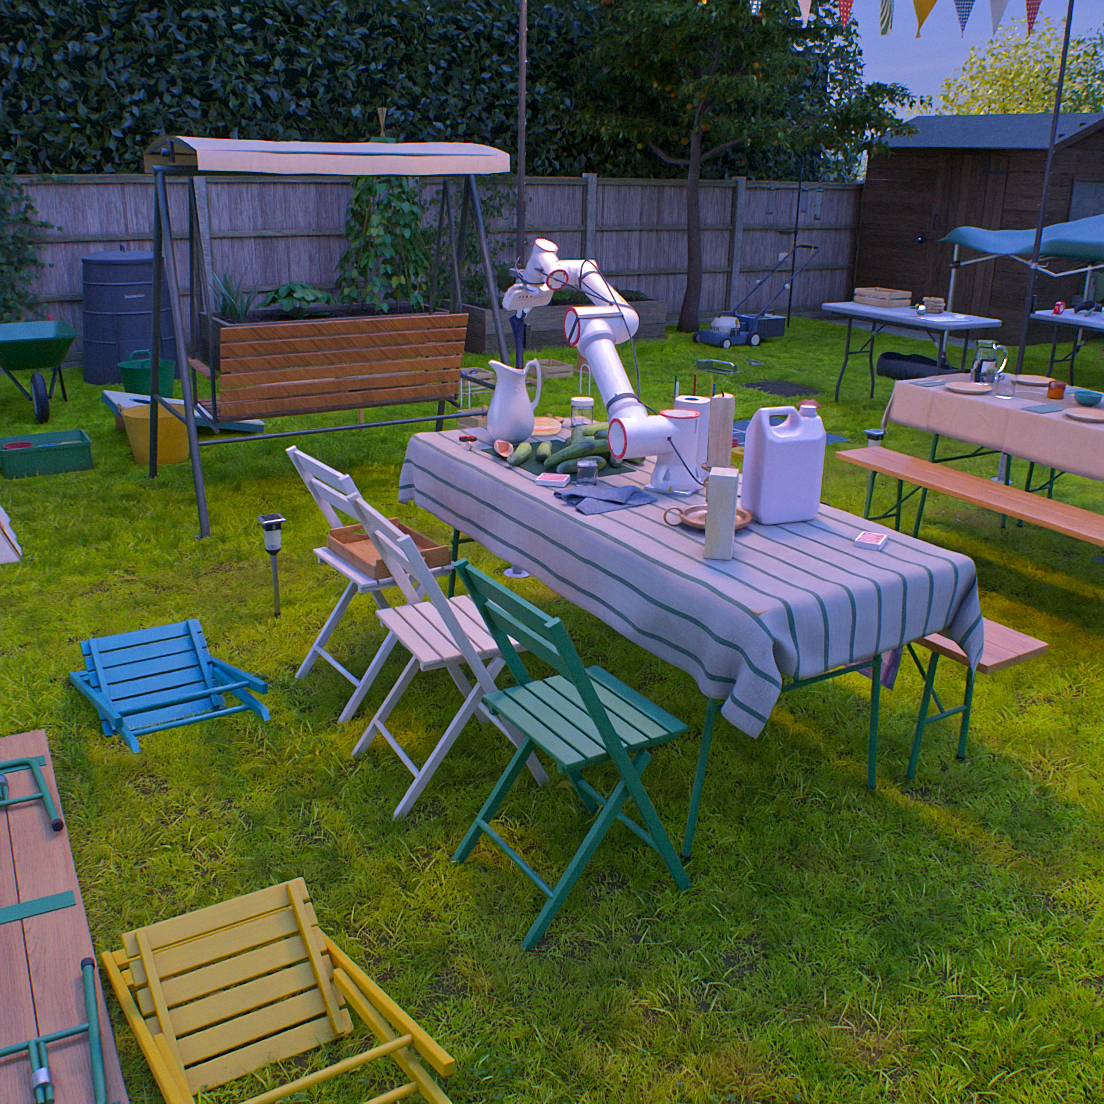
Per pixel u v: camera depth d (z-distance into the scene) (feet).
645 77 37.111
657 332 34.961
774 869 8.877
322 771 10.156
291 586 14.582
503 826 9.414
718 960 7.697
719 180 38.532
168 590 14.421
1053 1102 6.612
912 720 11.365
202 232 30.010
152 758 10.238
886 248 40.915
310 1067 6.814
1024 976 7.629
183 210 29.780
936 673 12.271
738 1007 7.300
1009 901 8.514
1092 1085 6.738
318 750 10.512
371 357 18.031
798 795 9.939
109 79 29.070
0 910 8.004
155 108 31.352
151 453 19.032
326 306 31.966
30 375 28.270
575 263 11.733
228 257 30.778
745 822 9.474
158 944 6.921
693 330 37.653
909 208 39.674
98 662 10.943
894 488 19.646
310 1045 6.925
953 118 40.290
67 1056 6.709
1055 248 27.755
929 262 39.292
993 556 16.188
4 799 9.310
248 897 7.289
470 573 8.082
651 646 8.640
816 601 7.836
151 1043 6.311
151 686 11.101
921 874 8.827
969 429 15.062
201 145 15.098
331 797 9.704
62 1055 6.715
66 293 28.861
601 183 36.146
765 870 8.876
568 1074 6.750
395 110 35.022
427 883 8.595
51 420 23.699
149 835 9.156
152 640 11.376
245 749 10.554
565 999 7.363
